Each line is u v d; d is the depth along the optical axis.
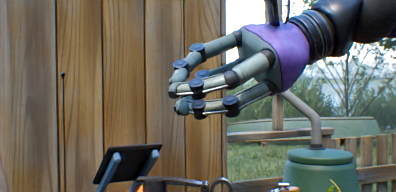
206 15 1.220
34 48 1.051
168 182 0.427
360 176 2.636
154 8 1.162
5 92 1.169
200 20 1.213
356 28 0.555
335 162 2.145
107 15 1.116
